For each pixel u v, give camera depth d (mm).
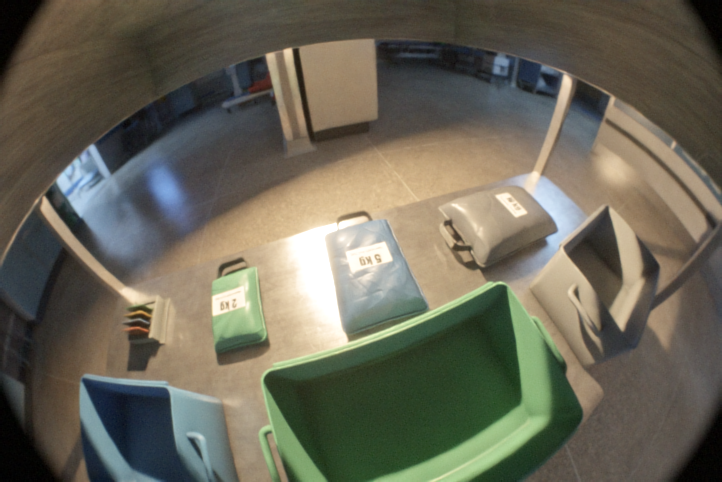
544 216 490
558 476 217
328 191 1156
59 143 57
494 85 3414
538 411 228
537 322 271
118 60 113
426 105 2139
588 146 1682
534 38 184
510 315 298
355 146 1491
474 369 337
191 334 395
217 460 184
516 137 1622
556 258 344
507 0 178
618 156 1264
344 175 1249
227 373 345
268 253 555
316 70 1182
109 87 113
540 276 395
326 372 320
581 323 290
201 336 395
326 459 243
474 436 250
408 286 414
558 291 347
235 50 249
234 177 1354
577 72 154
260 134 1853
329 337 407
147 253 926
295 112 1292
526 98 2912
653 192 938
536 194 668
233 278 452
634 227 839
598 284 400
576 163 1368
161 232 1039
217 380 332
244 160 1512
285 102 1220
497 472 148
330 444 263
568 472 209
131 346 342
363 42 1124
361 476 221
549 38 162
